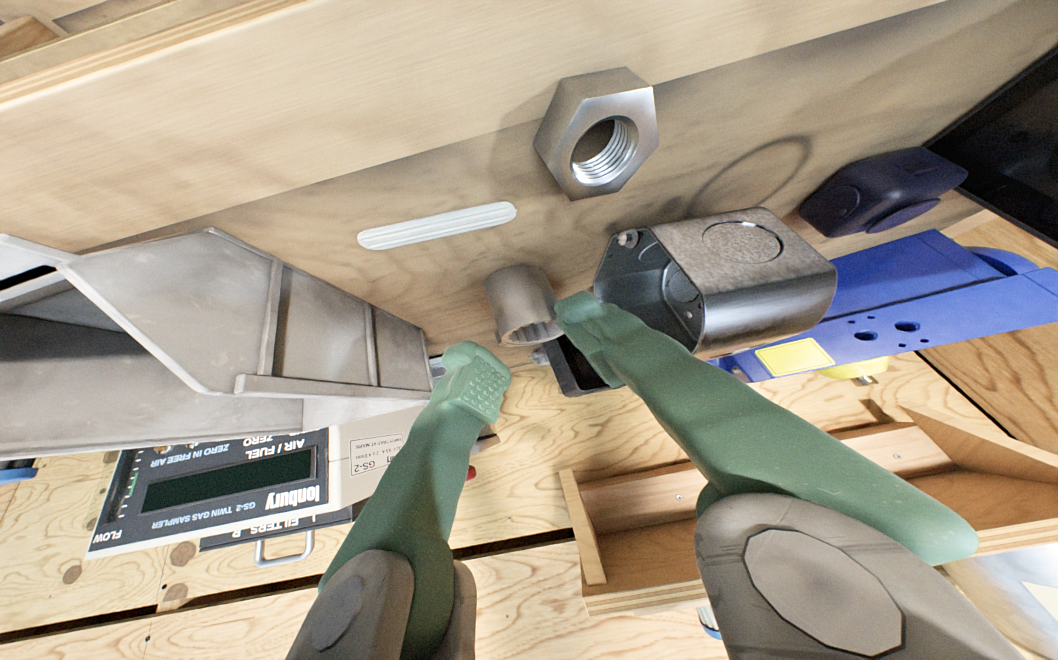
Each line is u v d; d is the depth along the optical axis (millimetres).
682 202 118
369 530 54
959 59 81
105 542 227
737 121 85
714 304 87
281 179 74
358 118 64
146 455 256
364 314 135
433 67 58
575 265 151
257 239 91
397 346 151
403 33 52
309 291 108
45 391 96
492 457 397
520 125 73
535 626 312
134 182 67
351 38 52
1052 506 203
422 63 57
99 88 51
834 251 212
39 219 71
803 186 125
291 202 81
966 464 277
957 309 177
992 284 174
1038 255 255
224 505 224
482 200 95
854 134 101
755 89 77
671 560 236
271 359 81
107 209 72
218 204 77
